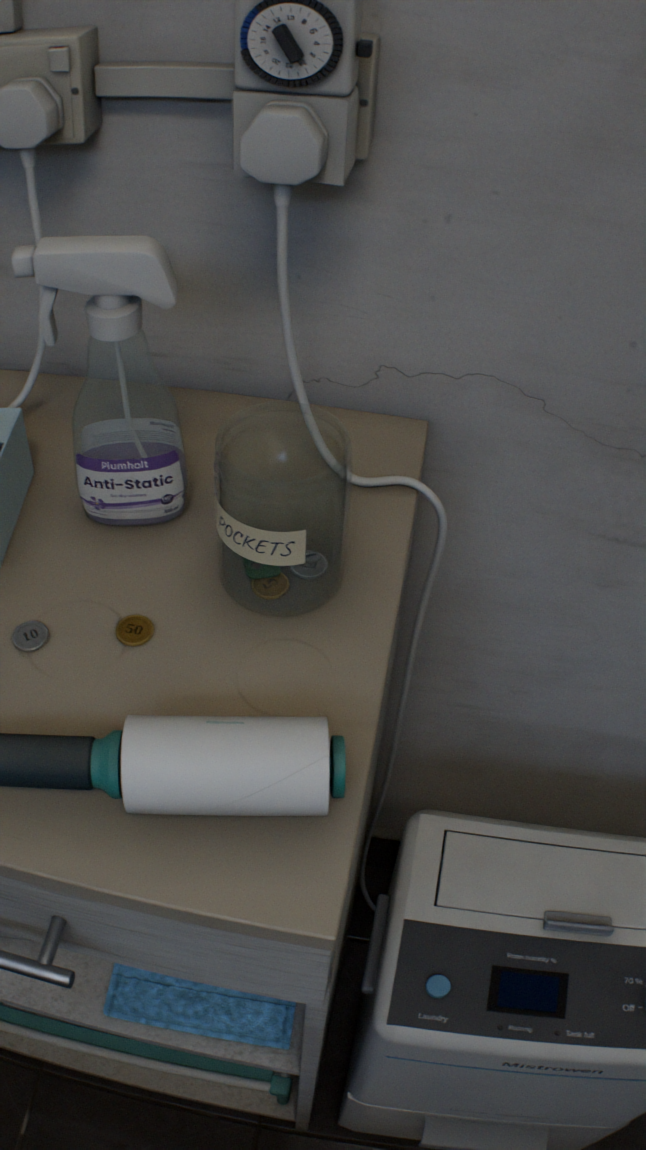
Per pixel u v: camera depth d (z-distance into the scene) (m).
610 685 0.973
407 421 0.754
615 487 0.786
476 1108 0.837
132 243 0.519
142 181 0.656
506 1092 0.770
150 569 0.633
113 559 0.638
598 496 0.796
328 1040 1.155
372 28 0.542
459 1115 0.873
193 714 0.554
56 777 0.482
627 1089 0.726
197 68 0.568
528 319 0.687
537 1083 0.734
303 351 0.747
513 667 0.979
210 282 0.714
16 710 0.549
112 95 0.590
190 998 0.844
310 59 0.485
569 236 0.629
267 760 0.476
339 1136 1.058
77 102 0.576
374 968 0.787
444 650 0.979
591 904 0.758
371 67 0.531
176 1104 1.079
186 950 0.538
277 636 0.598
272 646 0.592
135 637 0.590
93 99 0.595
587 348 0.694
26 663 0.574
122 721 0.548
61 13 0.558
